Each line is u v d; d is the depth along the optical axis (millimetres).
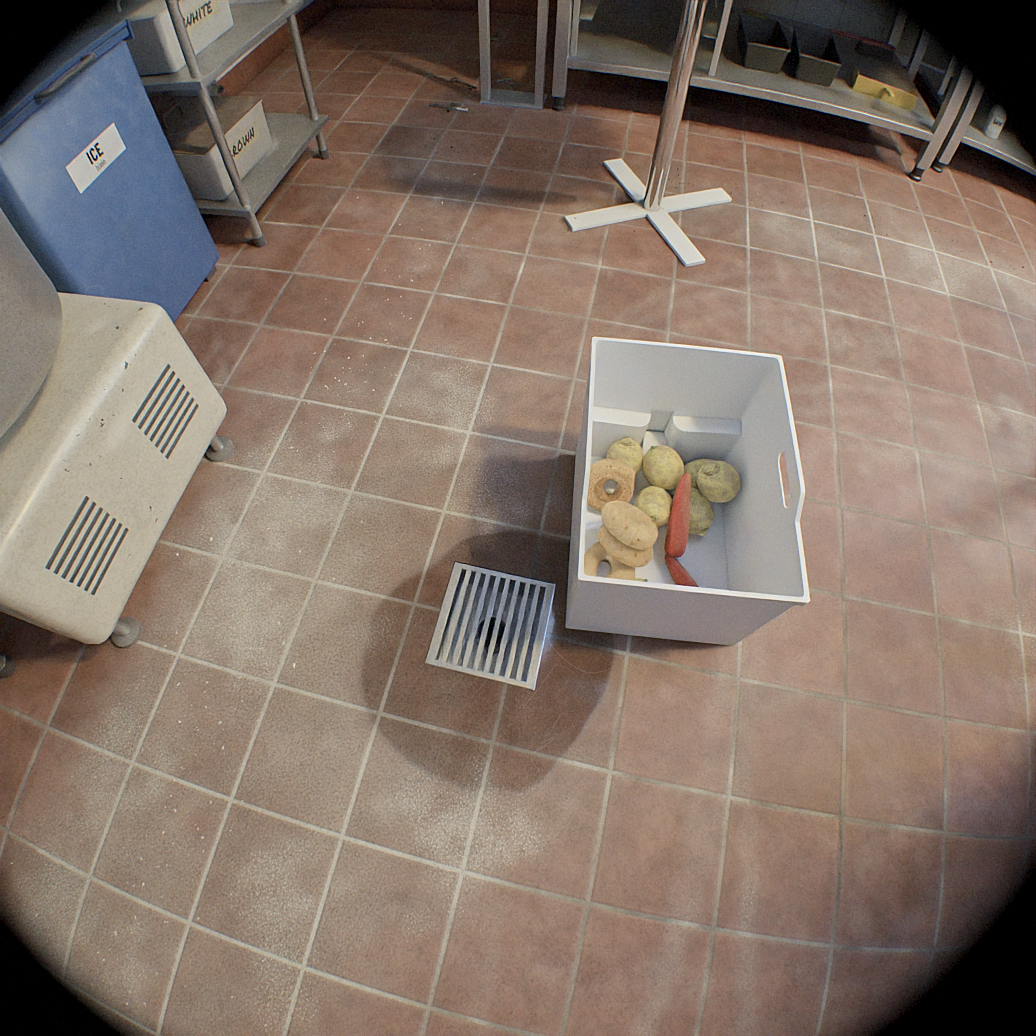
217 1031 711
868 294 1420
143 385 853
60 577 758
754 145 1762
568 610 963
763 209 1587
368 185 1641
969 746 894
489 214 1563
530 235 1517
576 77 1978
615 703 948
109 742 913
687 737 920
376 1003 743
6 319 624
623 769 899
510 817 867
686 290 1414
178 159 1313
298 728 931
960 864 803
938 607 1016
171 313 1305
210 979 749
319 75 2023
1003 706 923
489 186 1628
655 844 845
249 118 1398
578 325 1356
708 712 939
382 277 1442
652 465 1059
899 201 1638
